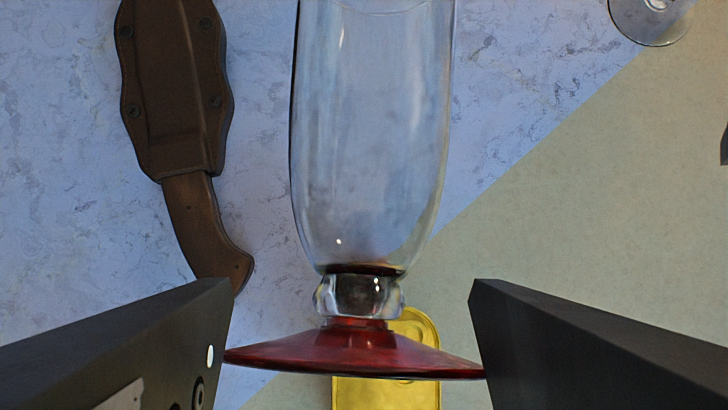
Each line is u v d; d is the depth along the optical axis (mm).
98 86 346
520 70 354
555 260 341
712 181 350
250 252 335
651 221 346
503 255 340
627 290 340
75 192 337
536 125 350
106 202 336
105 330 66
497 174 345
